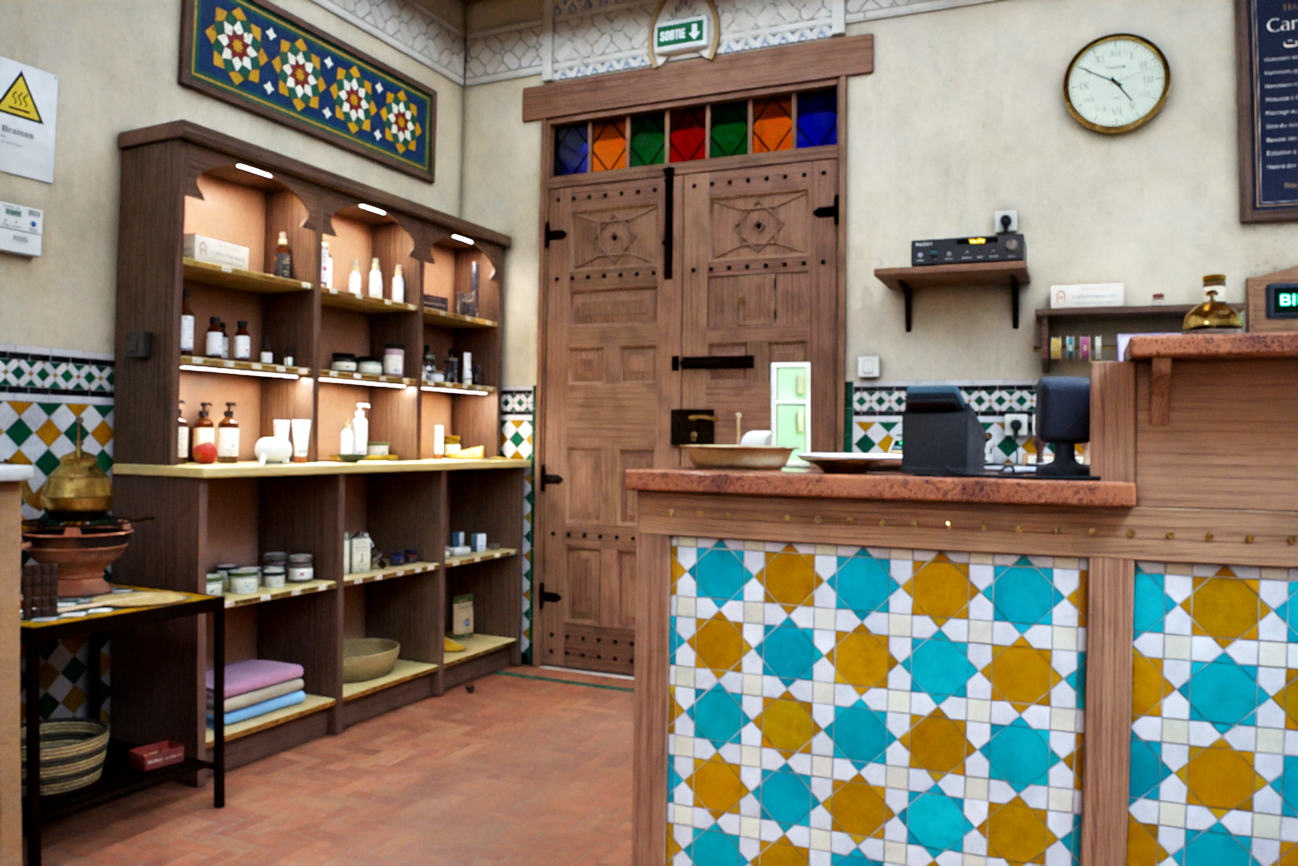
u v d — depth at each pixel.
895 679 1.467
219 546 3.080
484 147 4.260
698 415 3.721
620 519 3.957
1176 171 3.119
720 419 3.774
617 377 3.964
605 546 3.972
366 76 3.705
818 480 1.487
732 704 1.576
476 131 4.280
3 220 2.403
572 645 4.028
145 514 2.673
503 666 4.046
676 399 3.852
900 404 3.486
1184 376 1.308
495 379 4.145
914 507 1.452
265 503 3.217
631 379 3.951
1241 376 1.278
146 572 2.668
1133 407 1.329
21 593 2.416
